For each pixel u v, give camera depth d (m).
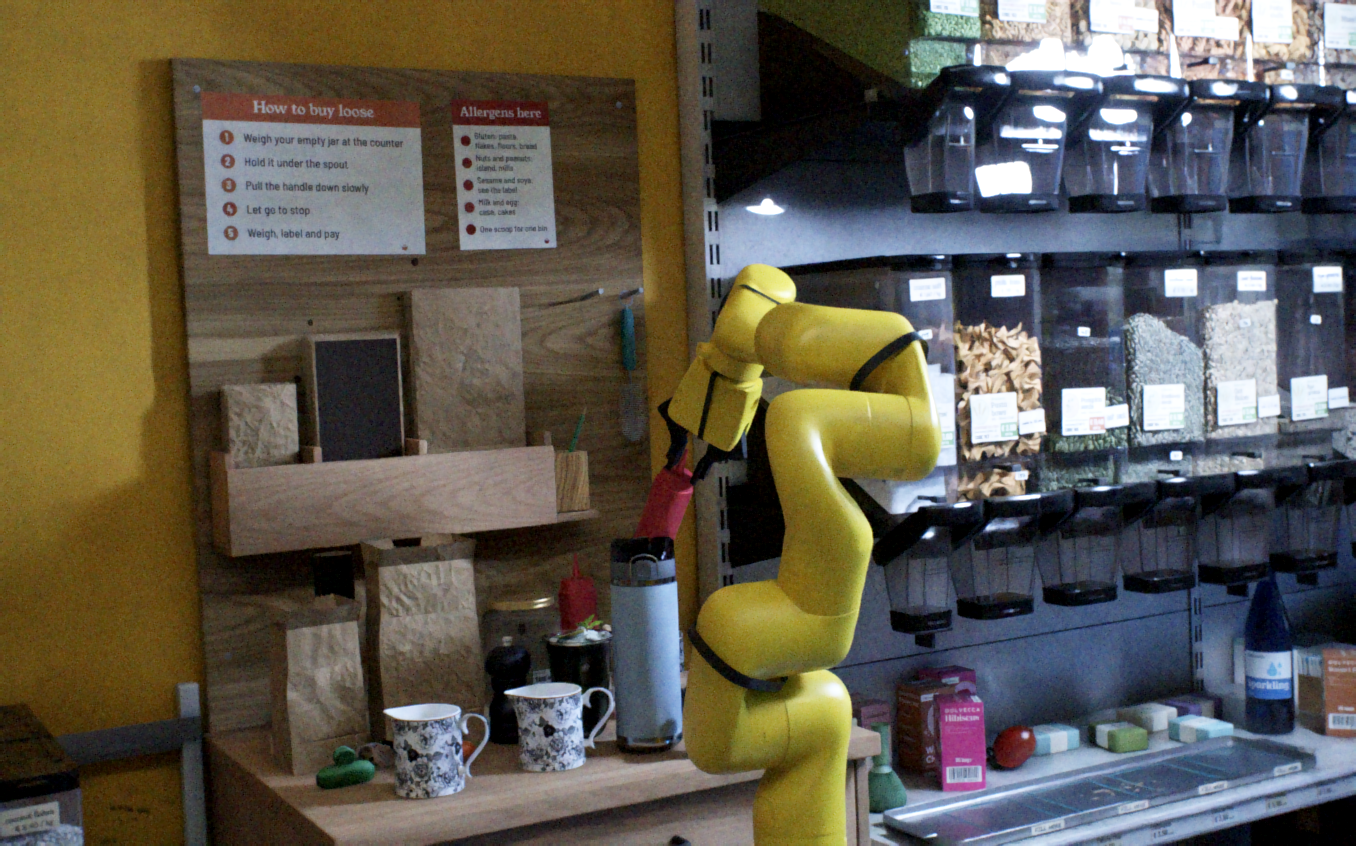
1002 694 2.721
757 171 2.318
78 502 2.053
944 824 2.197
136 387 2.085
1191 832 2.238
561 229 2.345
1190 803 2.258
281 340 2.147
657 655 1.906
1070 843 2.125
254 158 2.124
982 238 2.680
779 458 1.520
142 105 2.081
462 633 1.986
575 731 1.867
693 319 2.458
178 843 2.123
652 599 1.902
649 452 2.423
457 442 2.238
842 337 1.610
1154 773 2.401
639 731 1.909
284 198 2.145
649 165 2.445
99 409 2.063
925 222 2.621
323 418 2.134
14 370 2.012
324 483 2.091
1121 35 2.161
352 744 1.925
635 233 2.404
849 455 1.538
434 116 2.246
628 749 1.923
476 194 2.278
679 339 2.477
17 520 2.018
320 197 2.169
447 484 2.174
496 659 1.990
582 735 1.883
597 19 2.398
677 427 2.078
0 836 1.610
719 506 2.436
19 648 2.022
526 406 2.323
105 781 2.076
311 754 1.896
